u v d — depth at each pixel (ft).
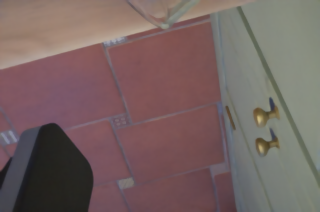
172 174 5.729
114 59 4.307
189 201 6.224
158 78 4.569
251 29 2.456
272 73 2.249
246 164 3.947
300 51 1.734
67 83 4.413
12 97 4.419
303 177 2.144
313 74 1.655
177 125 5.105
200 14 0.800
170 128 5.121
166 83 4.634
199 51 4.416
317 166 1.909
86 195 0.406
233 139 4.455
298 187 2.293
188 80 4.657
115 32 0.792
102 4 0.750
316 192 1.990
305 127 1.927
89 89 4.514
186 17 0.798
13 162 0.363
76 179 0.398
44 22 0.755
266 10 2.060
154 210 6.234
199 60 4.495
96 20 0.769
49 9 0.740
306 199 2.195
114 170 5.476
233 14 2.802
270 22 2.046
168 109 4.903
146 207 6.149
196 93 4.807
